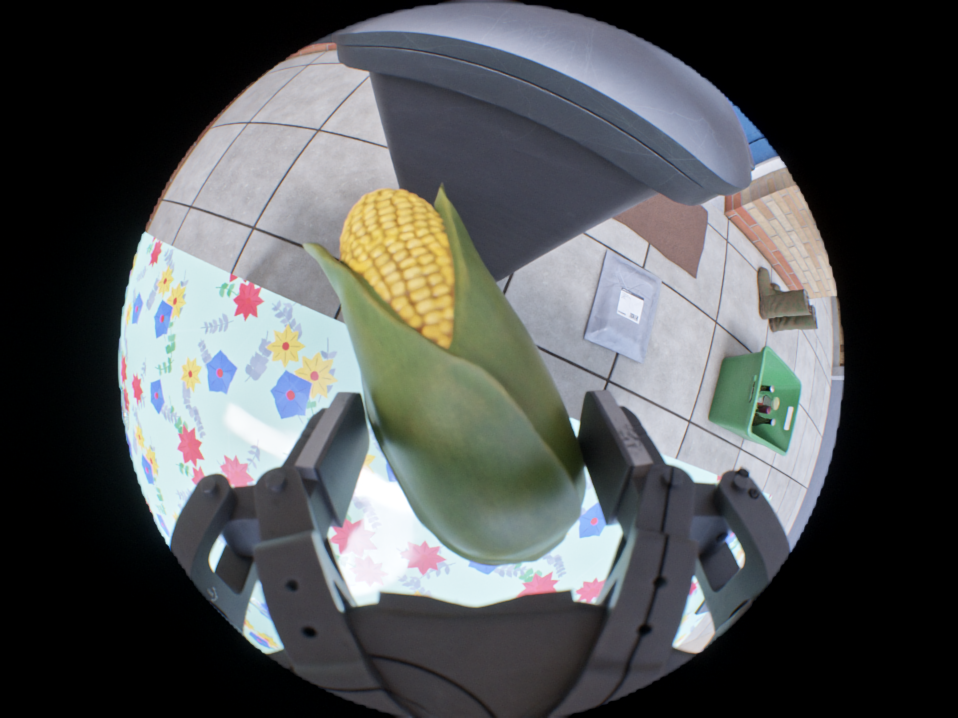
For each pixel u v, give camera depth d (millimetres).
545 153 331
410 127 363
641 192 324
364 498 325
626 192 336
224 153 903
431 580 335
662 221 1210
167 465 275
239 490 64
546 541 92
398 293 91
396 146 426
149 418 270
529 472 85
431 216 105
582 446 107
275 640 289
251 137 925
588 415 102
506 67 189
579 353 1140
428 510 95
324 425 84
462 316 90
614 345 1144
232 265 938
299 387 315
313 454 74
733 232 1307
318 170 989
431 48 181
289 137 961
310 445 76
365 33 153
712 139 180
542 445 87
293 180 973
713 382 1254
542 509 86
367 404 111
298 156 976
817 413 1522
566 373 1131
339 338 323
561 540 102
